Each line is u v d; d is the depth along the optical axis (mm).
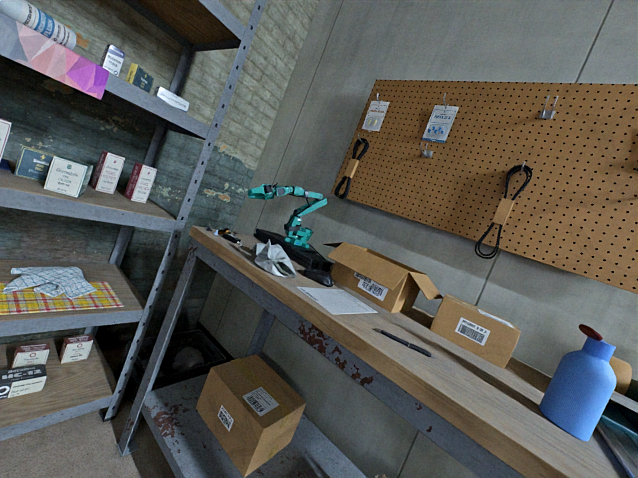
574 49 951
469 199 1009
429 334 763
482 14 1144
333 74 1550
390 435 1076
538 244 876
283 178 1635
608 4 919
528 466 386
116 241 1302
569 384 503
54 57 654
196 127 968
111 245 1304
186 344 1599
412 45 1302
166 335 964
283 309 686
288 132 1676
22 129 967
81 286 1016
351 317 652
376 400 1127
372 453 1102
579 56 940
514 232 916
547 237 867
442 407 455
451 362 613
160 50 1188
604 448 485
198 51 1222
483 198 984
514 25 1069
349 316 653
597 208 813
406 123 1197
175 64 1248
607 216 799
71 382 1065
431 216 1074
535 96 947
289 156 1637
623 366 655
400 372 500
